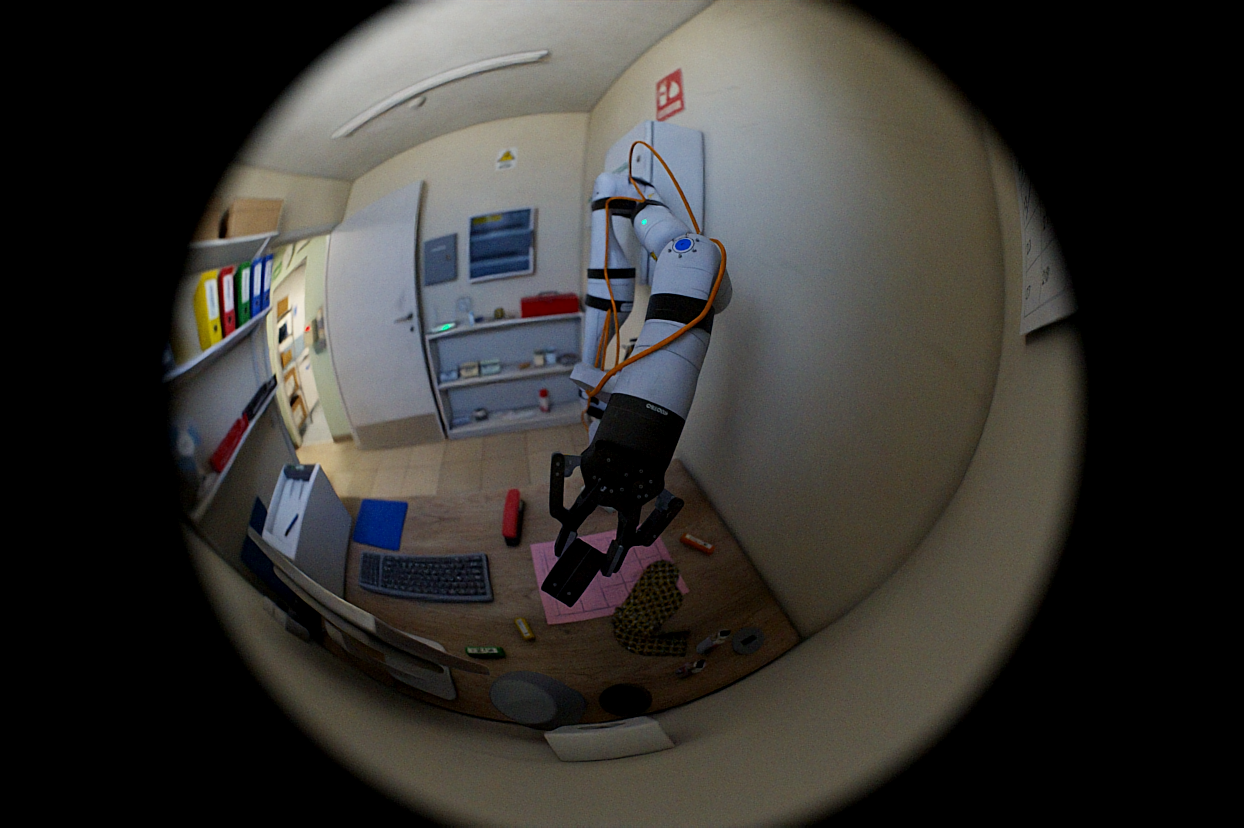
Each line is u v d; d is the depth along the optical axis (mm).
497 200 1528
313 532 260
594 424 692
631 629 443
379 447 1868
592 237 502
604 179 427
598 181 439
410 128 515
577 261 1968
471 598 455
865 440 316
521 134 1247
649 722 91
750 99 245
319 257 884
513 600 493
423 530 601
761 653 366
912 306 194
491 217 1535
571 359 2155
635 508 269
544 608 487
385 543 513
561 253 1901
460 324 1829
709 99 349
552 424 2330
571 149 1460
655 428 258
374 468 1663
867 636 84
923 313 177
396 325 1527
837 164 198
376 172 792
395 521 592
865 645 69
